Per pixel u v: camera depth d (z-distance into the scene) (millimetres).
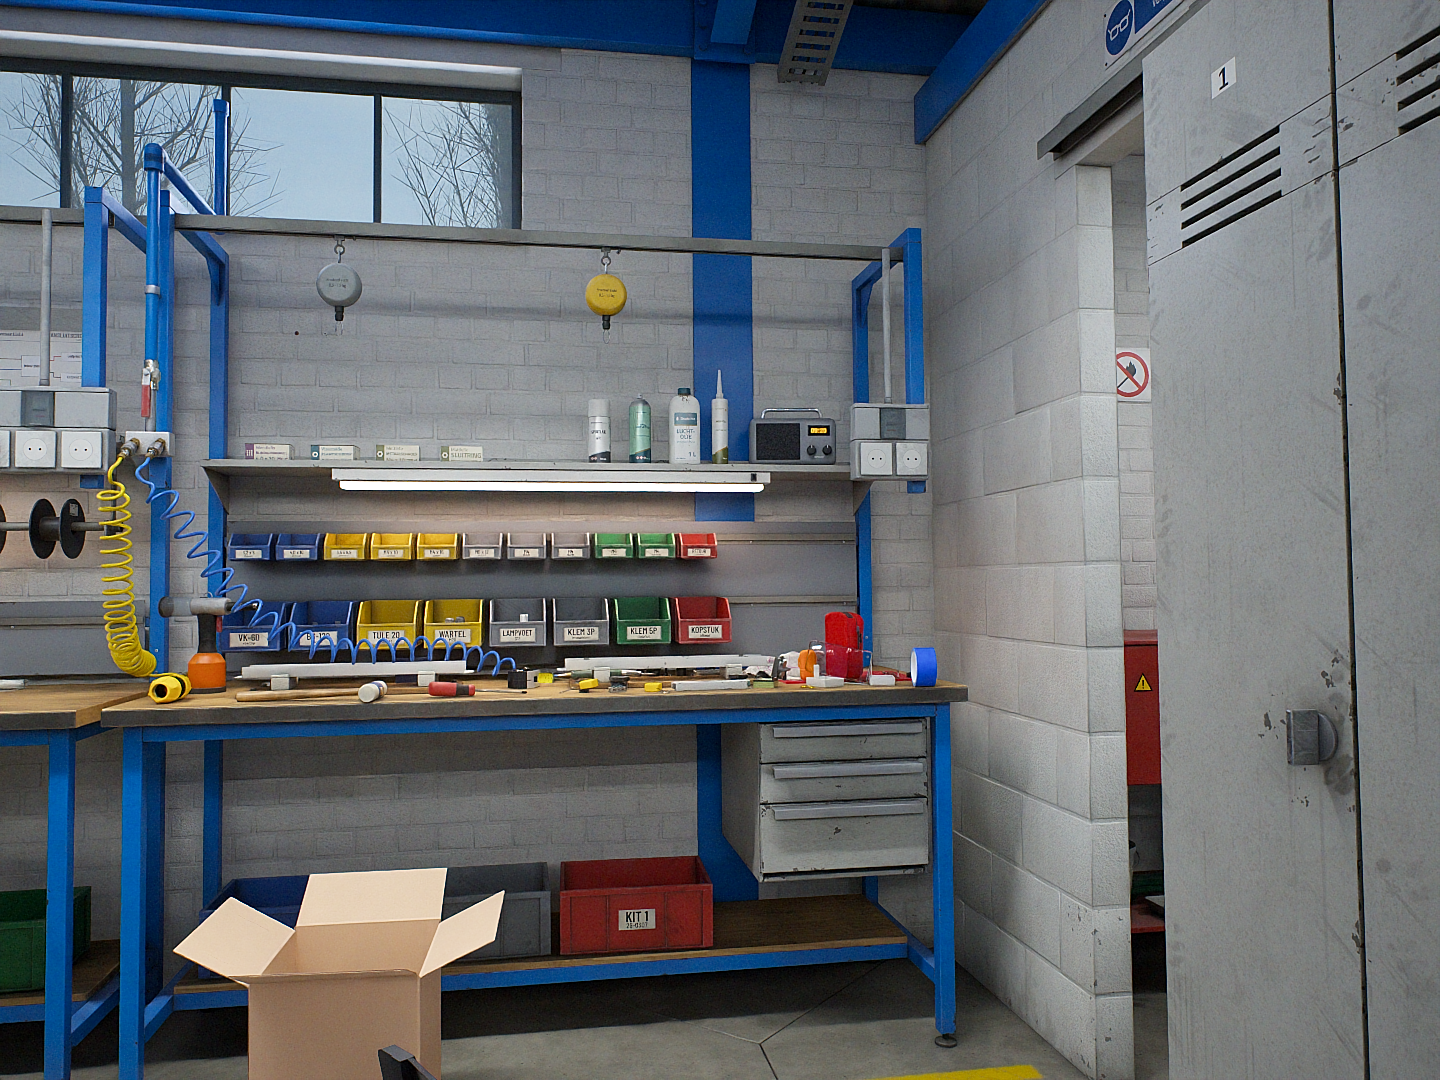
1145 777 2905
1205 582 1181
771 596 3255
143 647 2944
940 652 3371
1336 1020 990
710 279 3341
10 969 2539
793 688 2631
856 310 3343
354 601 3034
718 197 3356
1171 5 2141
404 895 2318
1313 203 1017
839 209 3429
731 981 3106
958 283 3221
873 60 3394
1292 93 1044
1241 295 1120
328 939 2240
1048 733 2669
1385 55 931
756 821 2670
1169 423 1247
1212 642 1169
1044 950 2689
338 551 2887
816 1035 2730
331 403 3132
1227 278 1142
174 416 3058
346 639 2573
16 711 2293
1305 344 1027
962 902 3205
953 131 3258
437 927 2271
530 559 2981
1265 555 1084
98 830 2977
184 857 3011
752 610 3243
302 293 3132
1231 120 1135
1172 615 1242
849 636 2753
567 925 2751
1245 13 1113
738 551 3244
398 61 3222
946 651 3323
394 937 2258
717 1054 2625
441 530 3095
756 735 2668
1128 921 2476
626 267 3300
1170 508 1245
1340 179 983
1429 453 886
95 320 2519
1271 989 1077
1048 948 2668
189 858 3014
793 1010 2891
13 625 2889
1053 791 2642
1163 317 1258
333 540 2992
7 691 2744
